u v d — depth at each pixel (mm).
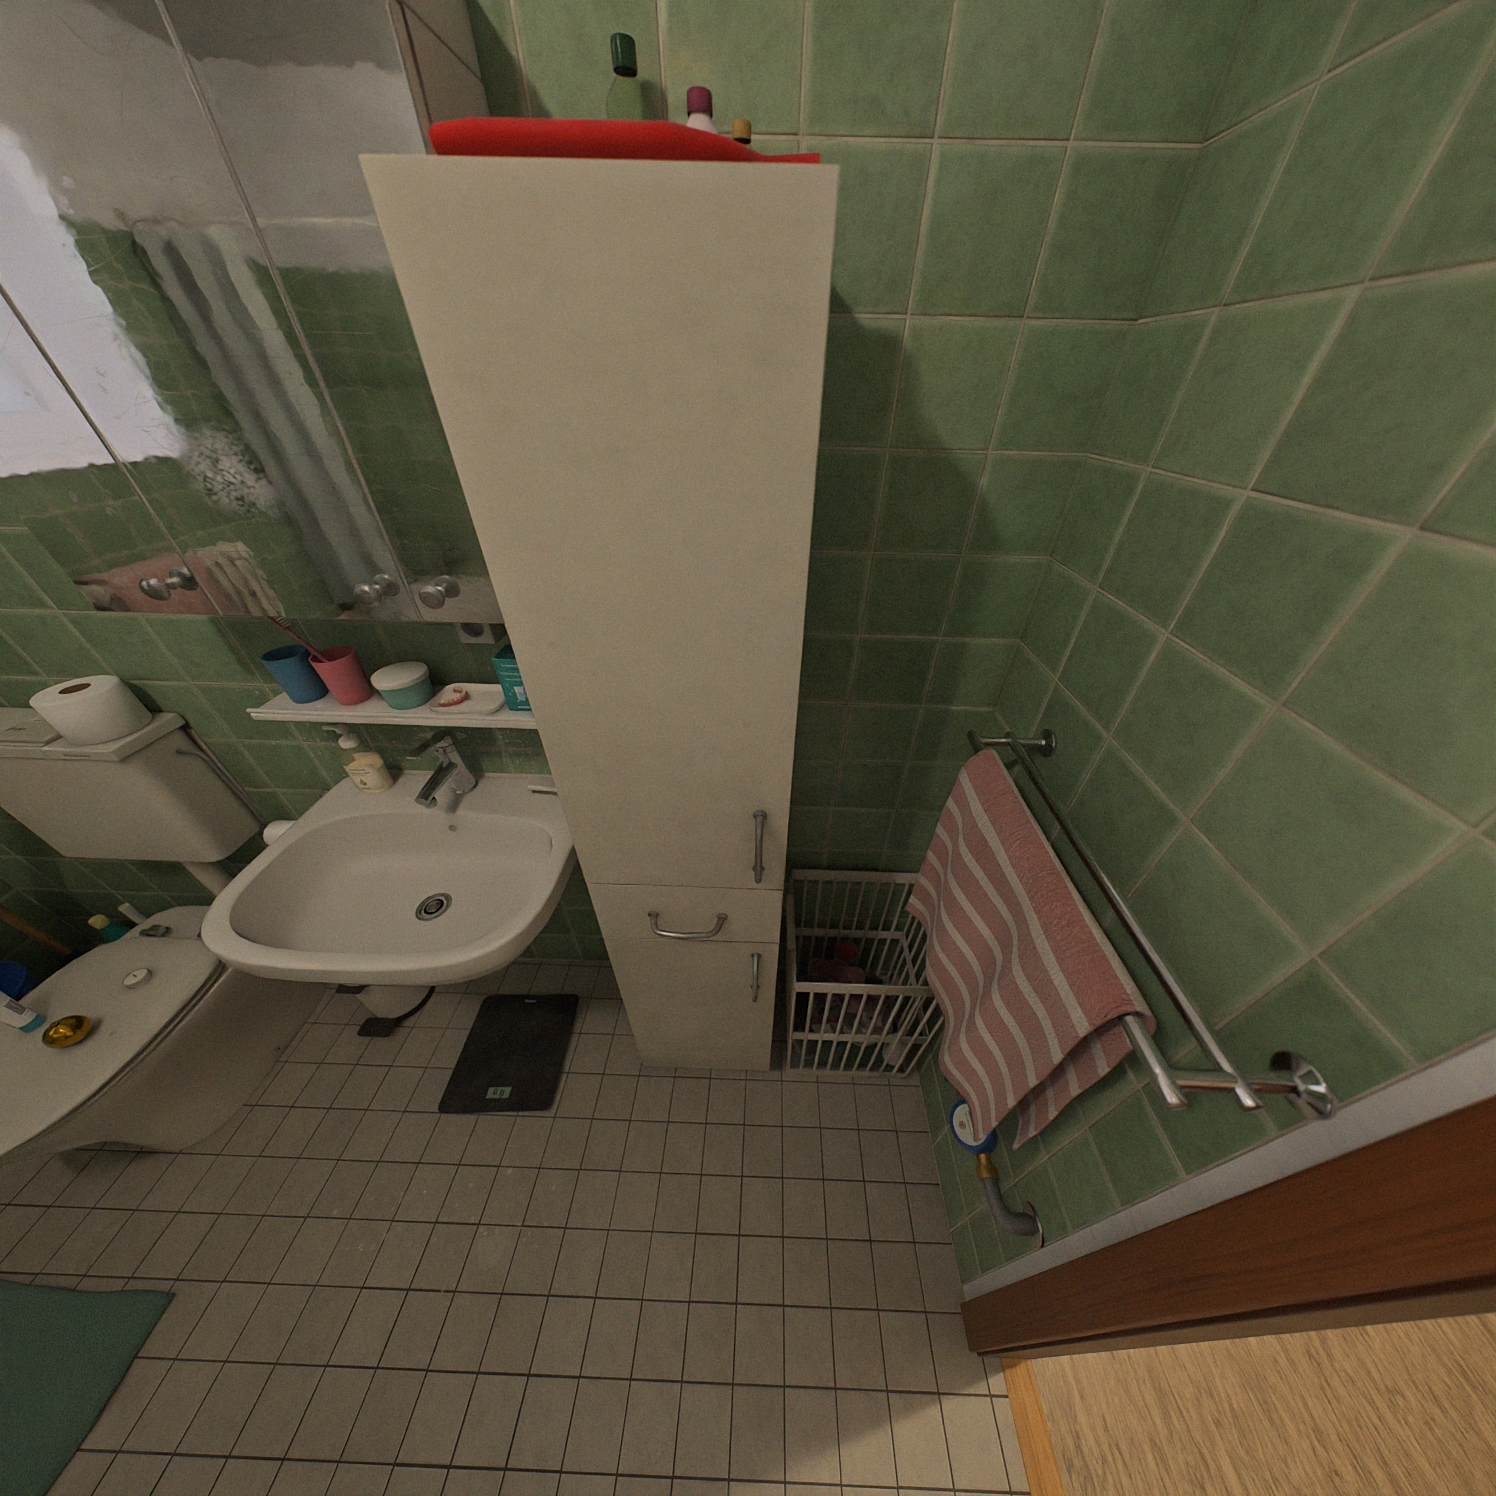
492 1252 1086
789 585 519
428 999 1514
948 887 776
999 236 586
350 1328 996
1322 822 401
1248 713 465
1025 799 856
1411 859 345
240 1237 1097
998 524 779
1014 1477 875
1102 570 678
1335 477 400
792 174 343
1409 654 350
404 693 886
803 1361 974
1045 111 528
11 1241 1084
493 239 367
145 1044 1020
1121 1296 589
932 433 707
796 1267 1077
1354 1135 379
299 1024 1435
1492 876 307
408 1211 1136
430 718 883
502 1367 961
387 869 1067
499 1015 1465
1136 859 599
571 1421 913
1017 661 898
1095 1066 527
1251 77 483
